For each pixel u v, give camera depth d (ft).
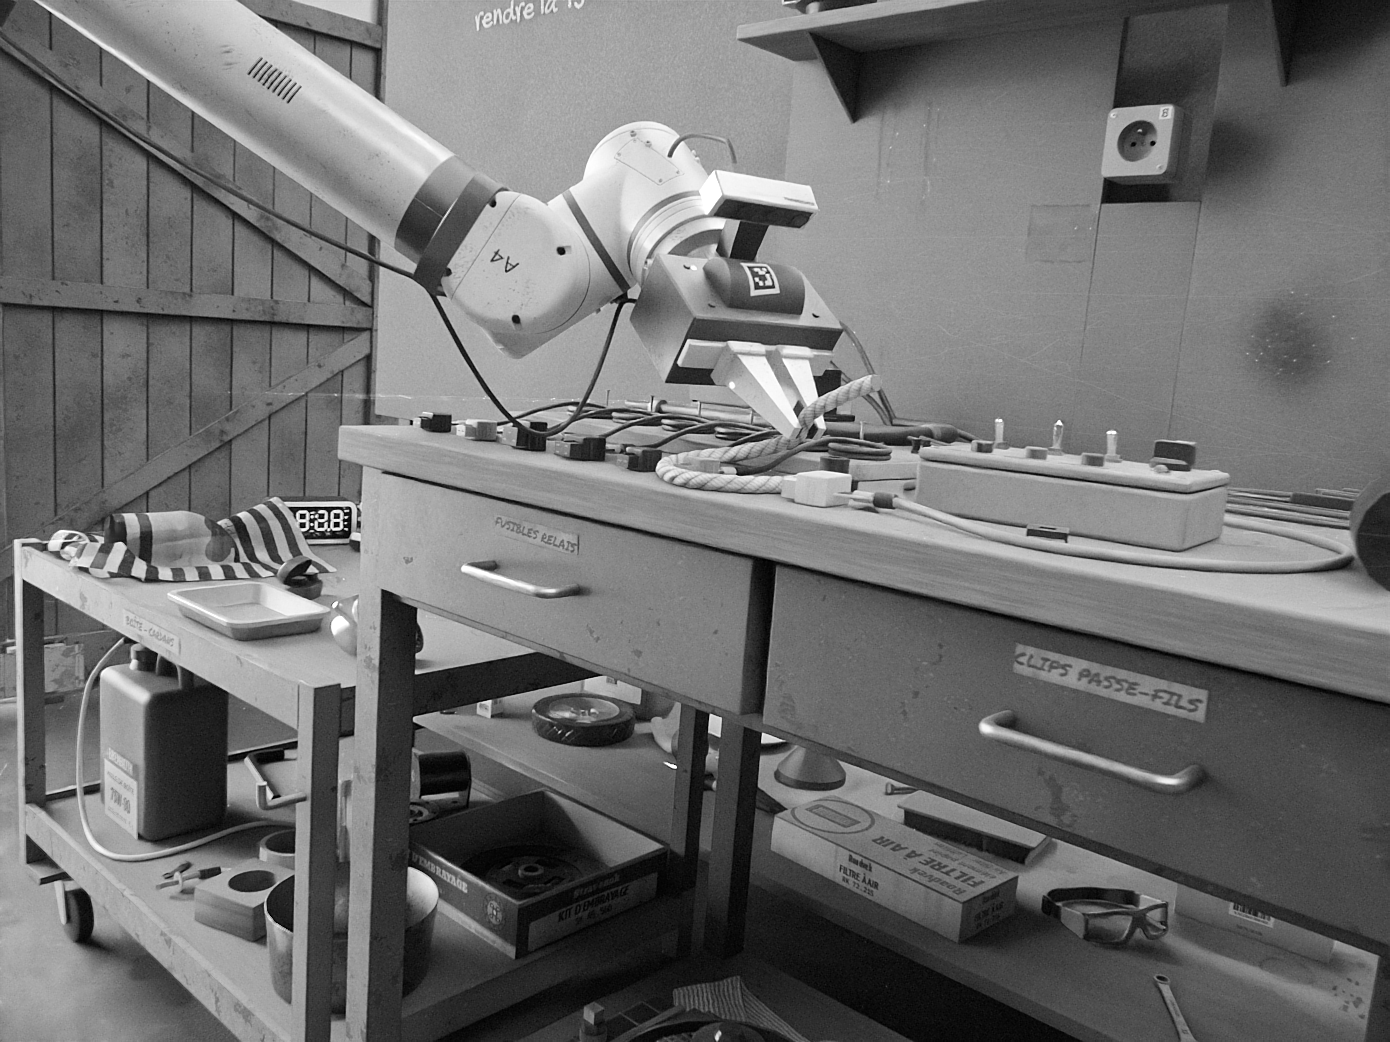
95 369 9.253
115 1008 5.302
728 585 2.486
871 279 4.509
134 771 5.484
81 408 9.223
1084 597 1.904
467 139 6.400
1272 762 1.760
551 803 5.854
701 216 3.014
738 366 2.794
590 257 3.163
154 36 2.722
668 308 2.826
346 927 4.807
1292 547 2.368
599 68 5.659
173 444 9.805
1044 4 3.706
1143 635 1.842
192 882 5.149
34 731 5.702
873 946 6.378
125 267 9.295
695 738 5.175
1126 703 1.908
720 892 5.042
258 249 10.074
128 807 5.562
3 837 6.878
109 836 5.529
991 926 5.185
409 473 3.207
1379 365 3.353
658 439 3.371
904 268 4.405
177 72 2.752
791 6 4.448
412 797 6.116
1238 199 3.583
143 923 4.796
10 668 8.976
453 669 4.113
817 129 4.636
